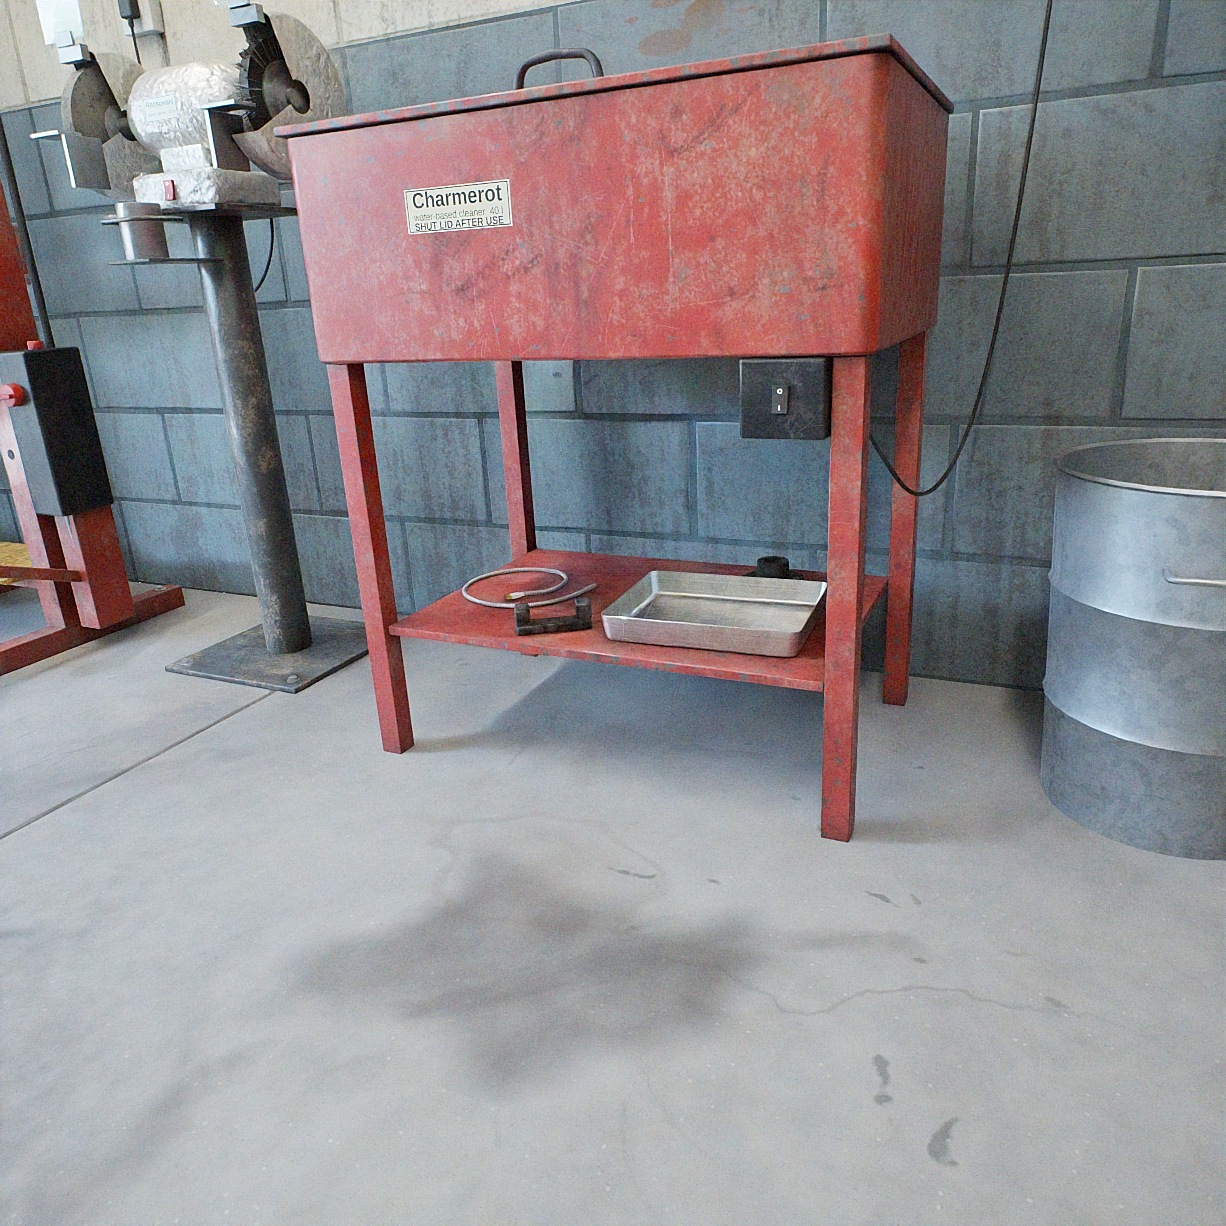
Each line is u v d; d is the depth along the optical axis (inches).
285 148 59.66
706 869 45.69
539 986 38.64
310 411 81.36
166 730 63.76
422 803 52.95
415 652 75.25
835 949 39.85
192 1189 30.58
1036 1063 33.66
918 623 64.55
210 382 85.12
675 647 50.53
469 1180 30.38
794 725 59.76
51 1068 35.77
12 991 39.95
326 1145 31.91
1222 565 39.47
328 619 82.58
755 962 39.34
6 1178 31.32
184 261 62.16
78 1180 31.11
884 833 47.84
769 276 39.59
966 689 63.52
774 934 40.95
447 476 77.35
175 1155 31.83
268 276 78.58
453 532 78.90
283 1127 32.69
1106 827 46.37
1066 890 42.79
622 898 43.87
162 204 63.55
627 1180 30.09
